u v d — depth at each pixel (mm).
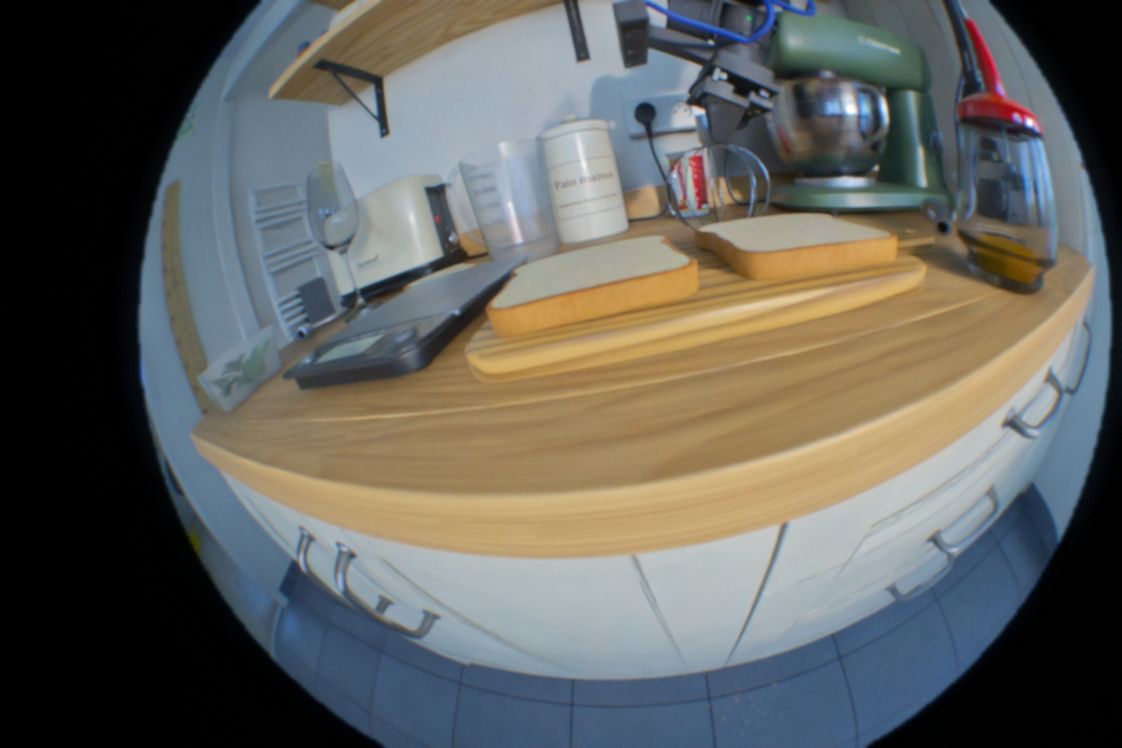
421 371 155
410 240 448
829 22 251
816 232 158
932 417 69
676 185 506
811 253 133
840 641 402
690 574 132
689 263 139
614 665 307
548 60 499
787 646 349
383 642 470
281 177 907
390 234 435
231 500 409
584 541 81
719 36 242
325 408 132
